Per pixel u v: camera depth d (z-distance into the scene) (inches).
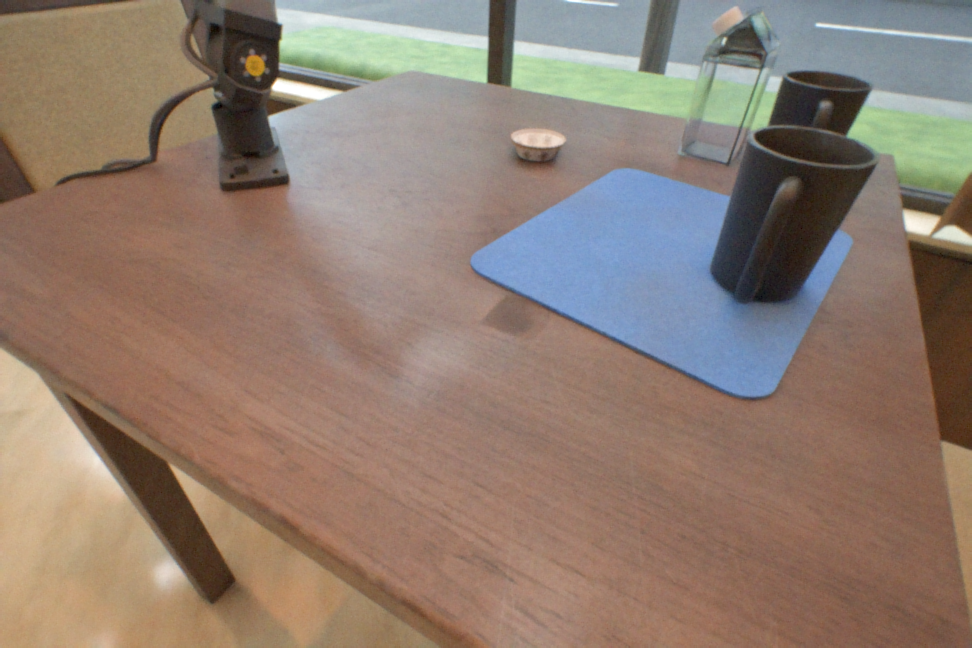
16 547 39.99
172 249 18.87
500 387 13.81
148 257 18.41
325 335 15.30
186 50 21.85
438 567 9.98
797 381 14.27
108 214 20.85
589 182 24.55
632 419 13.04
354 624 36.30
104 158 34.30
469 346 15.08
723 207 22.48
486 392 13.65
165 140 37.45
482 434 12.55
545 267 18.30
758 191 15.07
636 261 18.77
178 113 37.86
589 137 29.53
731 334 15.60
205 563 34.79
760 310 16.60
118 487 44.30
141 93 35.44
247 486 11.26
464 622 9.22
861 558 10.34
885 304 17.27
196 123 39.16
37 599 37.07
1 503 42.86
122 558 39.53
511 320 16.09
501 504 11.08
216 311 16.07
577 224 20.90
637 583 9.84
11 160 30.29
